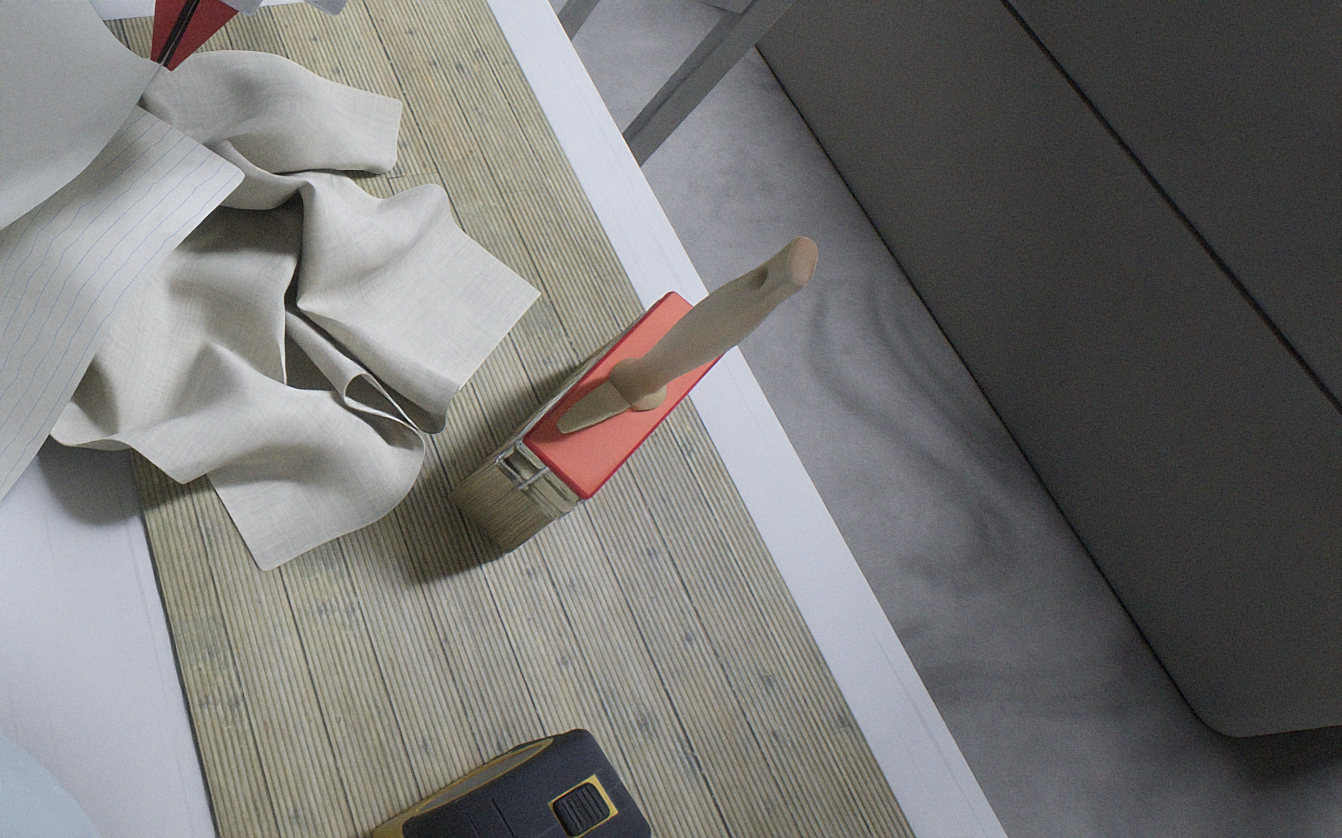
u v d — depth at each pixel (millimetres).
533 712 428
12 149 484
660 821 412
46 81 532
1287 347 1244
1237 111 1259
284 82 549
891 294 1670
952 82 1580
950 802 429
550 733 424
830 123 1787
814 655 451
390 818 403
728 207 1724
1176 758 1349
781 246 1695
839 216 1739
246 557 447
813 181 1771
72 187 481
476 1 627
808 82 1818
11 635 424
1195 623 1364
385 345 473
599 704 432
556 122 590
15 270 476
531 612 448
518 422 492
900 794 429
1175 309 1343
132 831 394
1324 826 1325
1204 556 1346
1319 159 1194
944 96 1595
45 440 467
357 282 503
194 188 474
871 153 1721
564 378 506
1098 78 1395
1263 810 1327
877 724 442
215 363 461
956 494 1505
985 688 1369
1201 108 1292
